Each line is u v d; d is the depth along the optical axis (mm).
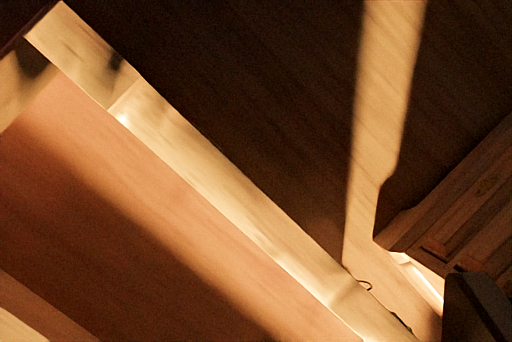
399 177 216
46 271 105
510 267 173
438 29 208
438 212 208
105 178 105
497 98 221
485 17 213
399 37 205
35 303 102
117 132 104
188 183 109
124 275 109
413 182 218
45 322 98
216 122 192
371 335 117
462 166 214
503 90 221
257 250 116
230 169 102
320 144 204
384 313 117
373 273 221
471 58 214
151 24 180
